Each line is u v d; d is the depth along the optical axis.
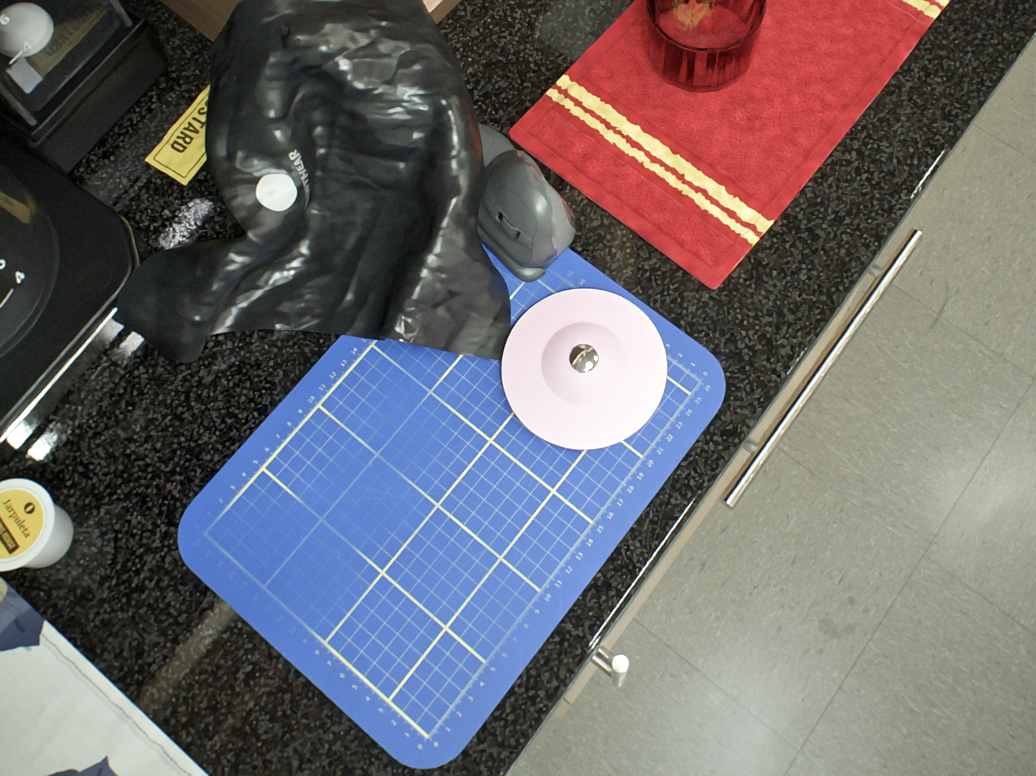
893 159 0.800
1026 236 1.758
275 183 0.720
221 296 0.718
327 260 0.769
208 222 0.791
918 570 1.570
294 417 0.733
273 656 0.681
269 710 0.669
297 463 0.722
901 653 1.529
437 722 0.662
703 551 1.585
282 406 0.736
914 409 1.656
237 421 0.736
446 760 0.654
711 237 0.775
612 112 0.814
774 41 0.834
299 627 0.684
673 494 0.713
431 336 0.720
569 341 0.721
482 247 0.736
